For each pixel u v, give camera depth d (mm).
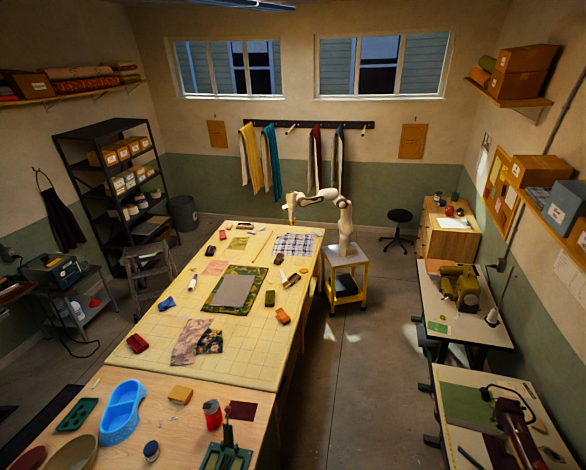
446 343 2682
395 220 4629
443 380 2263
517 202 2752
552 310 2198
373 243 5064
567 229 1666
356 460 2574
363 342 3483
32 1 3528
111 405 2005
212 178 5500
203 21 4370
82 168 3725
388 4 3880
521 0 3438
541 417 2090
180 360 2302
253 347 2378
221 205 5734
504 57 2668
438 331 2613
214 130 5039
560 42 2569
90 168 3710
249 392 2113
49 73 3366
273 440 2226
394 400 2953
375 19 3968
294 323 2555
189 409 2038
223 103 4834
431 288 3035
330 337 3548
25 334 3575
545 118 2534
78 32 3896
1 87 2967
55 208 3649
